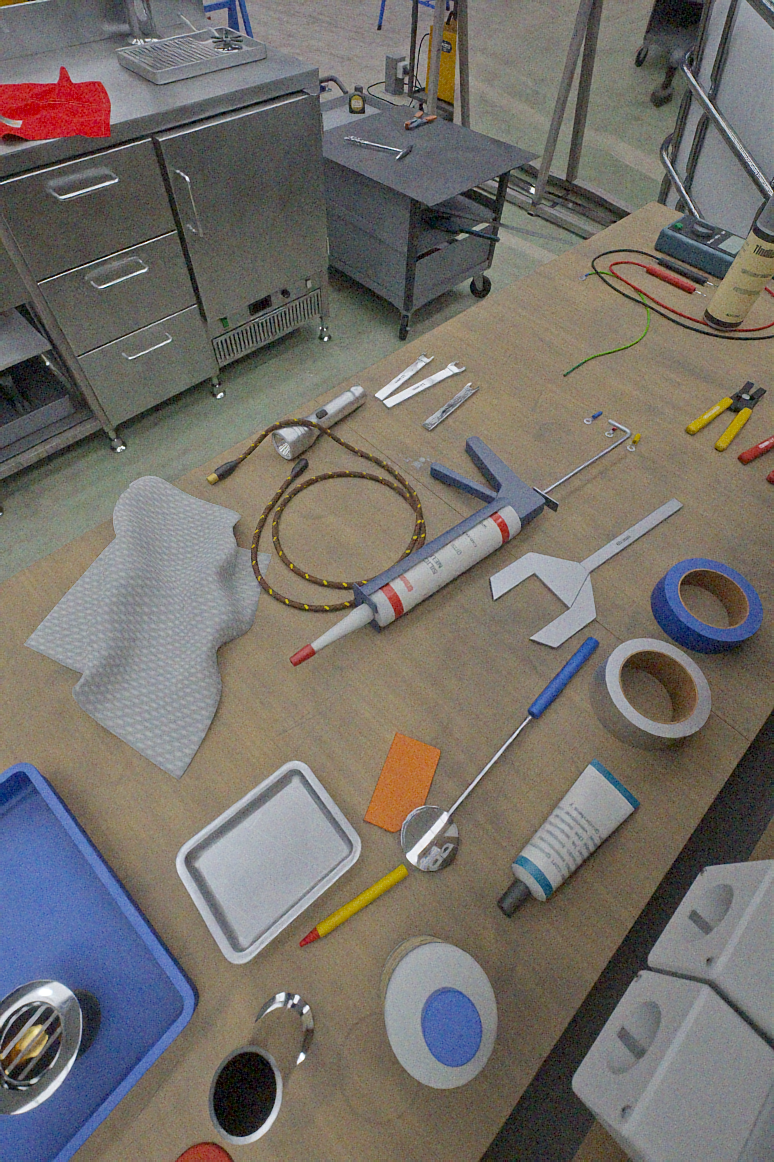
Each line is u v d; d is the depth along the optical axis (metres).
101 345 1.654
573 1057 0.528
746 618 0.601
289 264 1.913
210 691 0.559
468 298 2.552
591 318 0.958
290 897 0.473
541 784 0.534
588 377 0.871
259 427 2.050
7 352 1.586
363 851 0.498
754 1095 0.227
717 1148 0.218
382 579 0.589
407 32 4.662
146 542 0.634
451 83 3.354
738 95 1.278
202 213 1.587
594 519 0.715
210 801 0.516
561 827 0.490
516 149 2.076
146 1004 0.431
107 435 2.001
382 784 0.526
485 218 2.227
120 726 0.548
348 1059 0.421
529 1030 0.434
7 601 0.622
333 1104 0.407
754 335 0.947
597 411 0.829
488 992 0.347
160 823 0.505
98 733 0.547
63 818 0.468
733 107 1.303
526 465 0.763
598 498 0.735
